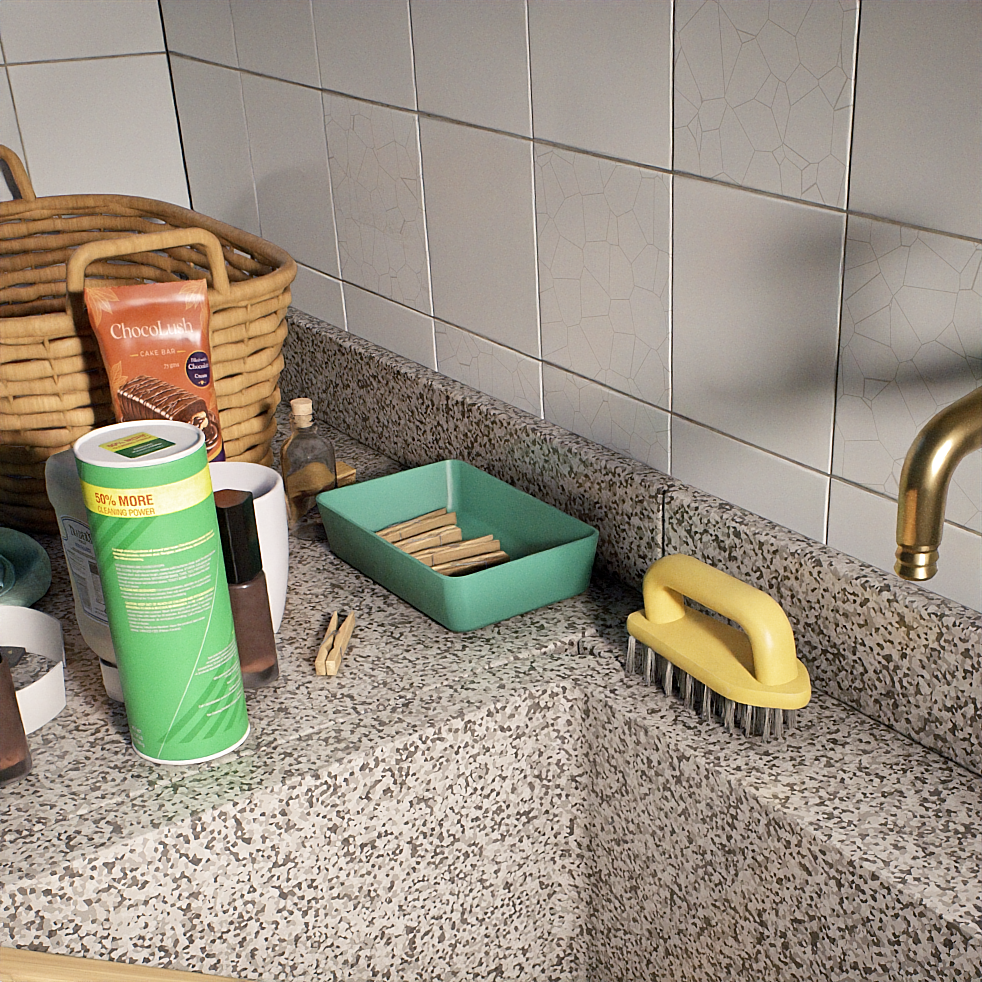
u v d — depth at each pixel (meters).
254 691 0.943
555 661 0.971
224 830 0.838
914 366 0.832
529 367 1.134
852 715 0.906
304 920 0.894
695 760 0.868
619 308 1.025
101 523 0.802
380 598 1.056
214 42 1.379
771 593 0.938
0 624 0.988
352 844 0.896
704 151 0.912
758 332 0.923
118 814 0.826
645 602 0.935
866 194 0.822
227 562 0.905
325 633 1.010
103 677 0.934
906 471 0.613
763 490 0.964
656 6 0.908
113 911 0.814
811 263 0.870
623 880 0.967
